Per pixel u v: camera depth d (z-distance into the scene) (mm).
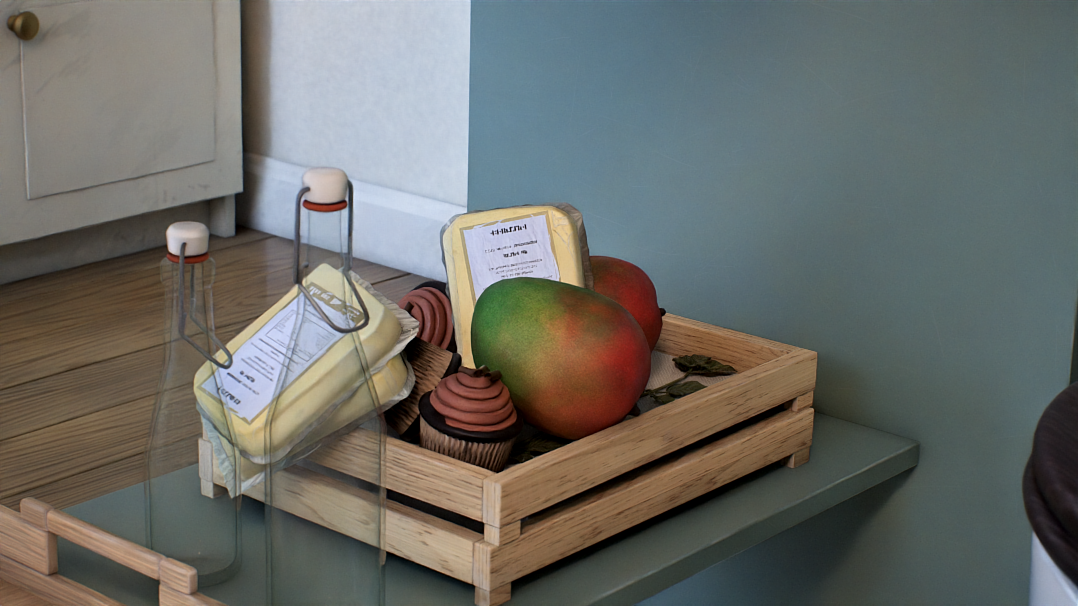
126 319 2546
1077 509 925
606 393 1338
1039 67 1450
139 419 2228
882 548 1617
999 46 1466
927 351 1555
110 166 2691
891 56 1523
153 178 2751
